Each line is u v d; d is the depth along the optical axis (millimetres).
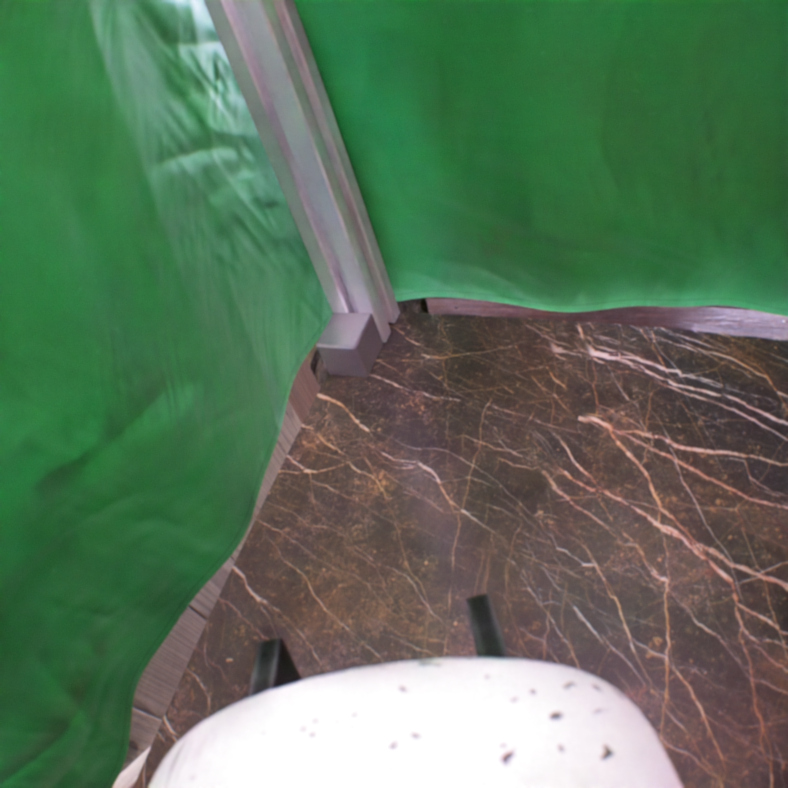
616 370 430
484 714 58
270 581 391
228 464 406
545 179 393
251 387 436
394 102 393
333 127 394
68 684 293
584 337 460
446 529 384
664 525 342
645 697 279
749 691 260
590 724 58
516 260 464
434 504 399
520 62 328
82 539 306
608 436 396
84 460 299
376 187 456
